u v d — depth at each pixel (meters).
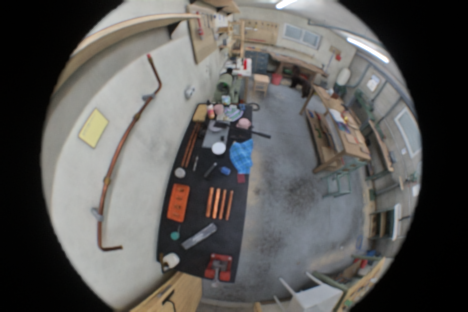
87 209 0.159
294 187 1.617
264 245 1.271
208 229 0.609
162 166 0.733
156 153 0.651
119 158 0.359
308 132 2.086
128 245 0.333
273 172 1.734
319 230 1.271
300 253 1.148
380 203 1.004
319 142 1.743
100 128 0.227
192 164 0.858
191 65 0.811
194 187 0.783
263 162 1.809
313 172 1.698
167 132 0.744
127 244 0.329
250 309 0.696
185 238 0.624
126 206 0.391
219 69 1.752
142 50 0.275
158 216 0.673
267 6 0.940
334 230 1.216
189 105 1.004
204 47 0.844
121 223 0.333
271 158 1.837
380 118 1.094
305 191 1.577
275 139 1.998
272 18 1.396
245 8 1.214
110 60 0.148
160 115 0.624
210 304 0.765
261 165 1.788
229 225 0.671
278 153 1.875
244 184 0.789
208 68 1.234
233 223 0.677
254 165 1.789
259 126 2.128
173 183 0.794
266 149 1.910
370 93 1.225
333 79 2.579
